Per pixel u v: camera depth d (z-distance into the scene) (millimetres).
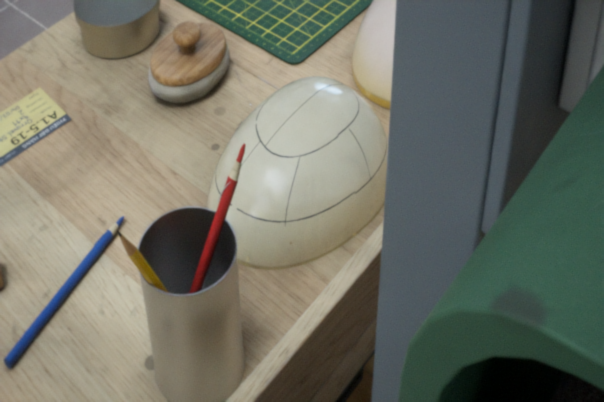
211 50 860
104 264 694
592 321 130
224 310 559
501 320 136
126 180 768
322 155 693
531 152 380
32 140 811
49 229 724
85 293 672
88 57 914
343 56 906
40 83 881
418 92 375
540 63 347
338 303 583
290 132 699
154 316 557
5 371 616
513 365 213
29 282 680
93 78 885
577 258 141
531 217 155
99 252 697
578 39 364
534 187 166
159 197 752
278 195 679
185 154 793
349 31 942
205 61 846
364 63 847
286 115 711
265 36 931
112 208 742
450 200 389
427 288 427
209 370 576
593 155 163
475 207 379
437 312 148
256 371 539
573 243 144
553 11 339
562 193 157
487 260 151
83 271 681
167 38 878
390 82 827
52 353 629
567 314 132
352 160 705
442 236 403
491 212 373
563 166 166
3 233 721
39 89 871
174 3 991
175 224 593
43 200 750
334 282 593
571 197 154
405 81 378
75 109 847
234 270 558
